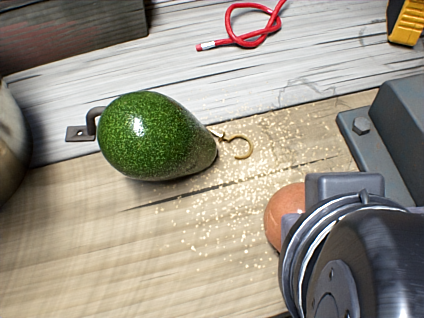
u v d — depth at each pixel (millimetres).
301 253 171
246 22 500
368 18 511
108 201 385
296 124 429
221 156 409
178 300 342
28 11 400
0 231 367
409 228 90
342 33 495
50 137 418
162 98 330
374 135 407
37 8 402
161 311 338
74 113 433
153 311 337
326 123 430
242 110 437
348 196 185
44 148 412
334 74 463
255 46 476
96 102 440
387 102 378
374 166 390
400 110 360
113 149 317
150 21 500
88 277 350
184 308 339
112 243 365
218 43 470
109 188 391
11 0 381
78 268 353
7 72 453
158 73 459
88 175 397
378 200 184
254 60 470
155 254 361
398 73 467
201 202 386
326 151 414
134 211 380
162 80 455
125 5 438
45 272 350
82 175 397
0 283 344
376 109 399
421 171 350
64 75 458
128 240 367
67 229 370
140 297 343
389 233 88
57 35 438
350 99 446
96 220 375
